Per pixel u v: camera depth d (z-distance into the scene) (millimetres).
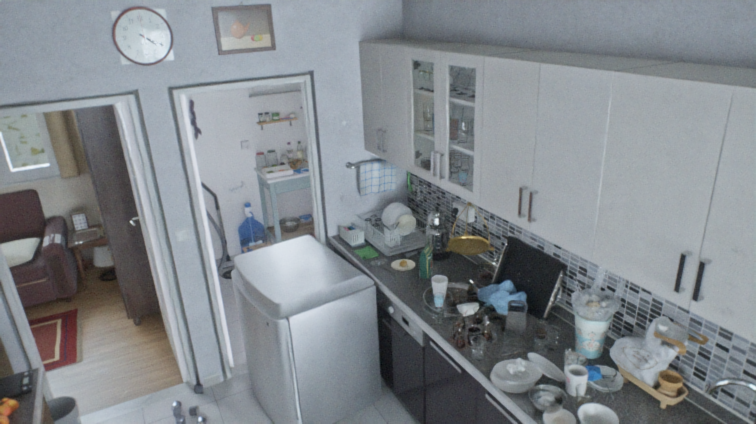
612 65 1905
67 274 4758
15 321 3119
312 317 2979
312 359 3069
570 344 2534
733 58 1751
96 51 2785
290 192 5730
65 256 4725
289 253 3411
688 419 2065
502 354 2487
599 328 2346
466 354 2499
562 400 2137
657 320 2128
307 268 3211
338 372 3211
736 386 1987
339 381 3237
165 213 3219
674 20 1900
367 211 3885
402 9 3500
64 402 3259
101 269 5131
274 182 5100
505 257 2974
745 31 1701
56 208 5358
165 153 3109
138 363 4002
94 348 4202
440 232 3333
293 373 3043
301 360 3026
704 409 2106
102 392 3715
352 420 3372
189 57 3003
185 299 3453
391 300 3135
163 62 2950
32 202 5120
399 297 2996
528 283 2835
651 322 2270
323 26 3300
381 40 3411
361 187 3697
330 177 3657
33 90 2712
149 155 3171
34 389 2395
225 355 3722
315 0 3226
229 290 4963
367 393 3404
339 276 3102
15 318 3016
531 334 2622
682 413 2096
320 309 2993
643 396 2192
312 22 3261
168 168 3143
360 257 3476
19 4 2574
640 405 2146
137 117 2978
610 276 2418
